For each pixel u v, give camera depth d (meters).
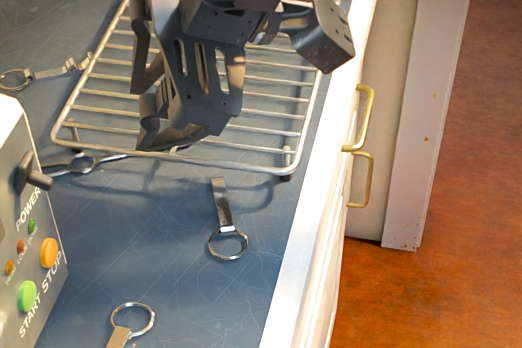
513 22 2.355
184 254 0.627
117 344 0.562
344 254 1.794
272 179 0.680
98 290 0.604
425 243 1.817
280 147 0.705
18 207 0.493
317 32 0.569
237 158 0.695
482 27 2.338
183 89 0.538
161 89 0.566
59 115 0.729
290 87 0.756
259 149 0.659
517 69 2.216
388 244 1.799
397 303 1.711
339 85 0.759
